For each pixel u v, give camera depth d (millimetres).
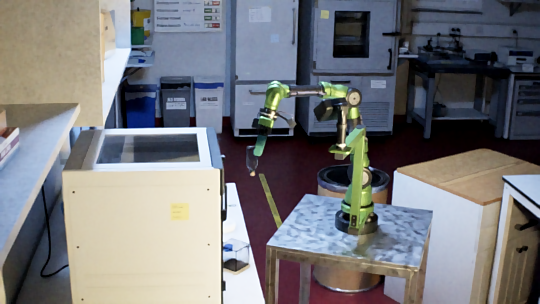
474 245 3386
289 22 6635
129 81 7275
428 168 3789
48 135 1421
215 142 2093
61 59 1731
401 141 7099
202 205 1886
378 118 6881
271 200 5447
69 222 1855
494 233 3425
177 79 7085
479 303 3515
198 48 7264
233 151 6656
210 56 7304
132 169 1842
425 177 3643
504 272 3577
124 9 2860
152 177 1847
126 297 1940
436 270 3634
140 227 1883
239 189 5670
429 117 7049
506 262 3562
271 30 6637
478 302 3508
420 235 2653
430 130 7092
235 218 2774
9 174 1184
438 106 7307
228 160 6389
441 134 7390
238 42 6632
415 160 6497
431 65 6970
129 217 1871
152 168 1853
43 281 2214
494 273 3417
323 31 6479
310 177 5985
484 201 3311
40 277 2239
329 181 3959
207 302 1976
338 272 4011
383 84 6780
